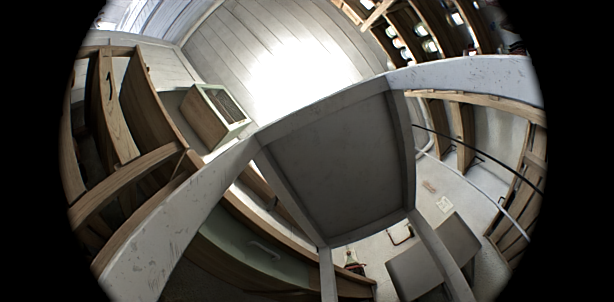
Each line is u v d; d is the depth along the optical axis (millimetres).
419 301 297
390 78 193
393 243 861
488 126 382
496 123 287
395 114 238
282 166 304
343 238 368
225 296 342
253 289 376
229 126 893
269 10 911
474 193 522
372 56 1069
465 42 259
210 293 300
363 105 255
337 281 457
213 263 287
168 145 259
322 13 927
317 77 1173
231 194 335
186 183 86
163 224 51
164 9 623
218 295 321
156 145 304
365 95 219
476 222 367
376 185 320
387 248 880
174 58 786
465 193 611
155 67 532
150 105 256
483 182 477
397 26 506
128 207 150
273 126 241
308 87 1209
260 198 1132
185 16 799
